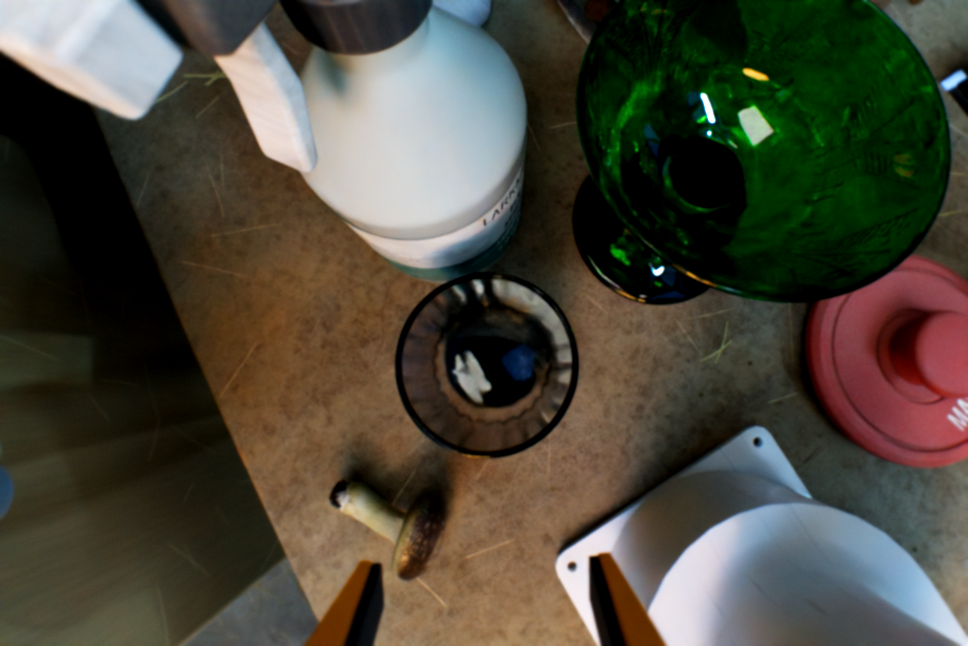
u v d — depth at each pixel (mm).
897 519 264
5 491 123
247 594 1023
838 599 161
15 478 213
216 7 71
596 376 283
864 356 264
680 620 188
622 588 90
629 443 274
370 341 287
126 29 64
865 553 193
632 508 261
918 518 264
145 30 67
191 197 308
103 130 319
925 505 266
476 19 312
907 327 266
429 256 220
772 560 191
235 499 353
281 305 292
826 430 275
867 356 264
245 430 275
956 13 341
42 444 235
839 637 142
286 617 1013
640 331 289
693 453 273
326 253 299
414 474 270
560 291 294
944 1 344
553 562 260
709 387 281
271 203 307
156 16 73
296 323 290
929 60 332
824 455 272
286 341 287
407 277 296
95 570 225
